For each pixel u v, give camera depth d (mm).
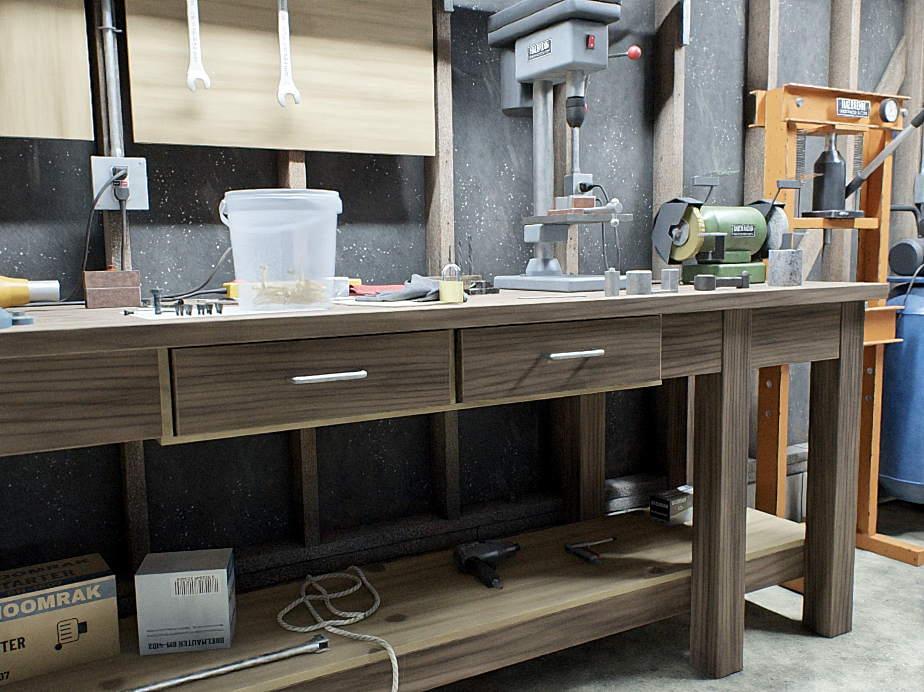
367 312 1410
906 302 2796
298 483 2134
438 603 1843
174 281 1992
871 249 2715
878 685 1936
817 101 2437
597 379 1689
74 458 1924
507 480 2519
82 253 1889
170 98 1848
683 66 2578
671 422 2609
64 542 1931
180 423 1296
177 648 1635
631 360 1728
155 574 1611
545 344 1618
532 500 2493
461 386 1540
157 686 1482
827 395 2119
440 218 2225
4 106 1696
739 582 1978
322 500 2233
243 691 1499
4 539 1870
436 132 2208
